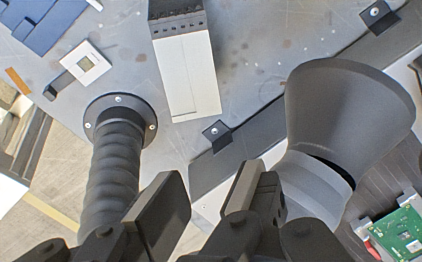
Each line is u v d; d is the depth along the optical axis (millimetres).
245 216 122
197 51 427
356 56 496
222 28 498
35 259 135
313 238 108
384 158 516
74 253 142
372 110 261
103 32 487
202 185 539
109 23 482
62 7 448
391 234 572
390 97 262
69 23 458
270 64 529
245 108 560
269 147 499
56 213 1661
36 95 522
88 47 487
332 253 101
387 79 262
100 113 534
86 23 480
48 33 462
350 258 98
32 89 517
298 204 251
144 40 497
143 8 477
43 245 139
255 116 556
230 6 485
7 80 508
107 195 413
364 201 552
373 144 265
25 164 782
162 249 154
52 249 138
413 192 536
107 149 469
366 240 550
